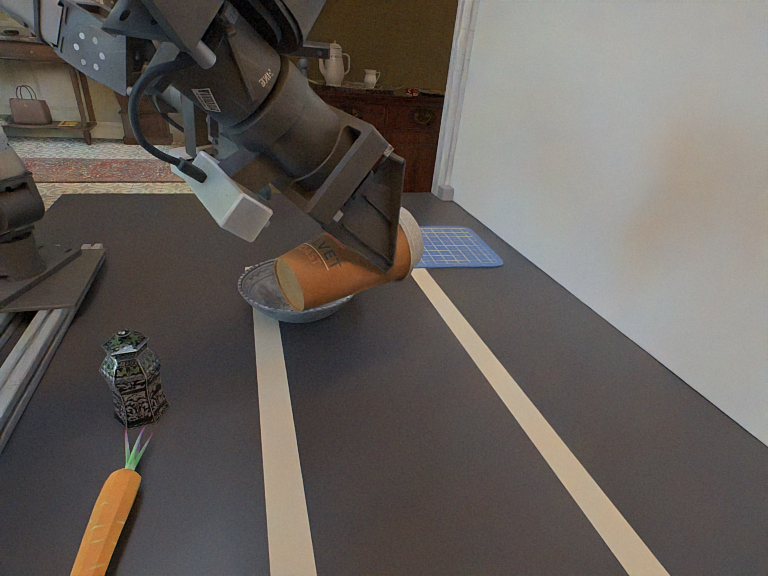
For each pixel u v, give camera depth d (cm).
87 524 38.6
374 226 34.2
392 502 43.1
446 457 48.4
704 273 60.4
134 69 45.8
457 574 37.8
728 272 57.4
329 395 55.1
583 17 77.9
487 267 92.3
